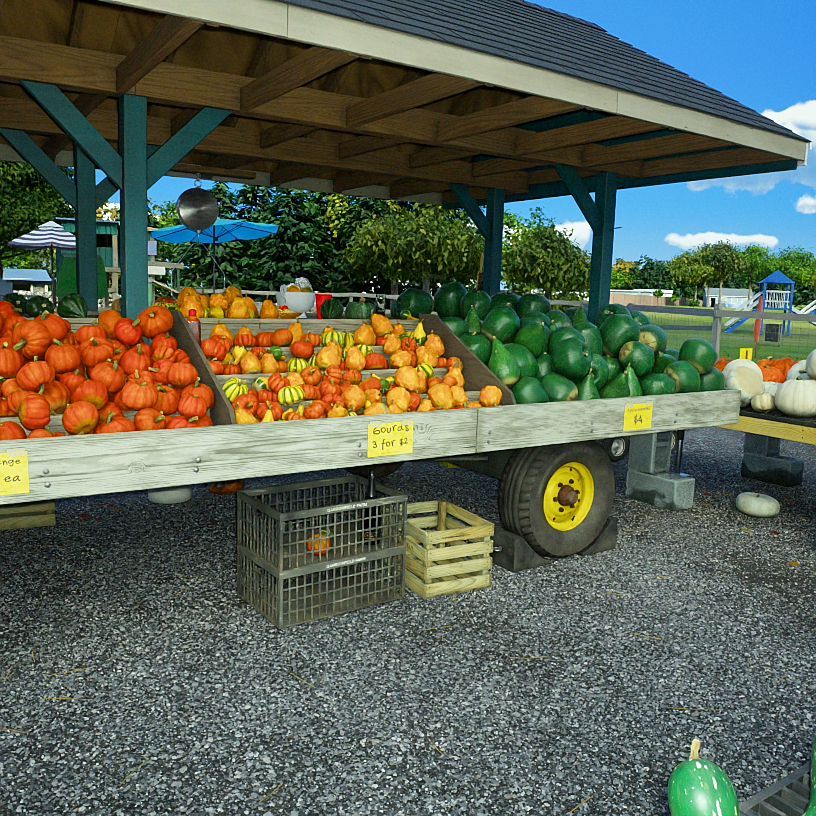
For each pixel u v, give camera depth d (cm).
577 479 388.9
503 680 261.5
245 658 271.4
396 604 323.2
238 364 306.4
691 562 387.1
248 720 231.6
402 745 221.3
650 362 380.5
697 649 288.7
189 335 289.4
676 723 236.8
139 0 192.4
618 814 193.2
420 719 235.2
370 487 321.6
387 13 253.1
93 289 380.8
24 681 247.4
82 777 200.4
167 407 256.6
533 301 432.5
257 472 259.0
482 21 314.6
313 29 219.5
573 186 418.7
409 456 292.9
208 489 489.8
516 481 366.5
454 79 268.3
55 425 245.2
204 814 188.4
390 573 358.4
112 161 287.2
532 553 369.9
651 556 394.9
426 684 257.5
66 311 302.8
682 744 224.4
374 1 262.8
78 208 371.3
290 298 411.2
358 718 234.9
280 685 252.7
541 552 374.3
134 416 258.9
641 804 197.3
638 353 379.3
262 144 413.6
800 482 560.1
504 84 260.0
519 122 315.8
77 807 188.3
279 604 292.1
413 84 289.8
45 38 379.6
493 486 532.5
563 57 305.1
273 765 209.2
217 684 251.6
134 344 283.0
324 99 328.3
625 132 328.8
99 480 230.4
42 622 291.6
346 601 321.1
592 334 385.7
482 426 310.8
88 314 379.5
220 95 303.5
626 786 204.4
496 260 519.9
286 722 231.0
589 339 385.3
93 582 335.0
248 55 427.4
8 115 348.2
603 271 437.4
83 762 206.0
